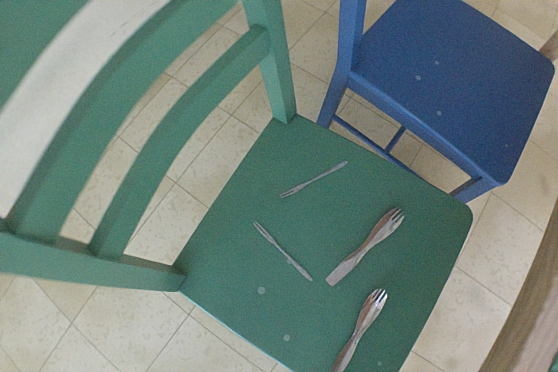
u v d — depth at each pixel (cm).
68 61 88.7
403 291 53.9
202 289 54.5
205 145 111.2
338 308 53.4
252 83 118.0
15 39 16.5
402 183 59.4
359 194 58.9
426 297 53.5
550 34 127.1
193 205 105.3
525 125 62.8
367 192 59.0
